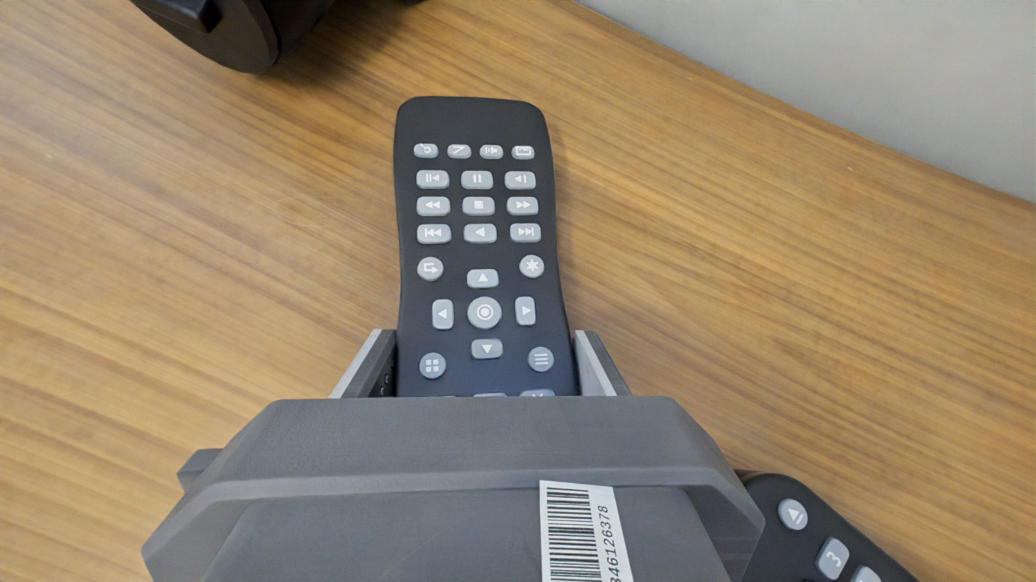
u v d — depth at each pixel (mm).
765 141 233
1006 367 208
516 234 164
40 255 168
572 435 88
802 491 150
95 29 199
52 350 158
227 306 170
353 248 184
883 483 183
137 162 183
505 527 71
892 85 231
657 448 86
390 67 216
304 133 198
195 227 178
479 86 220
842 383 195
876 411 193
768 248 212
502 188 171
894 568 146
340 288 178
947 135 241
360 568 65
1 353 157
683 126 229
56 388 155
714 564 68
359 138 201
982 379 205
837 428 188
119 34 200
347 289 178
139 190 180
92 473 149
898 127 247
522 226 165
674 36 253
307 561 65
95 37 198
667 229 208
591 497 77
